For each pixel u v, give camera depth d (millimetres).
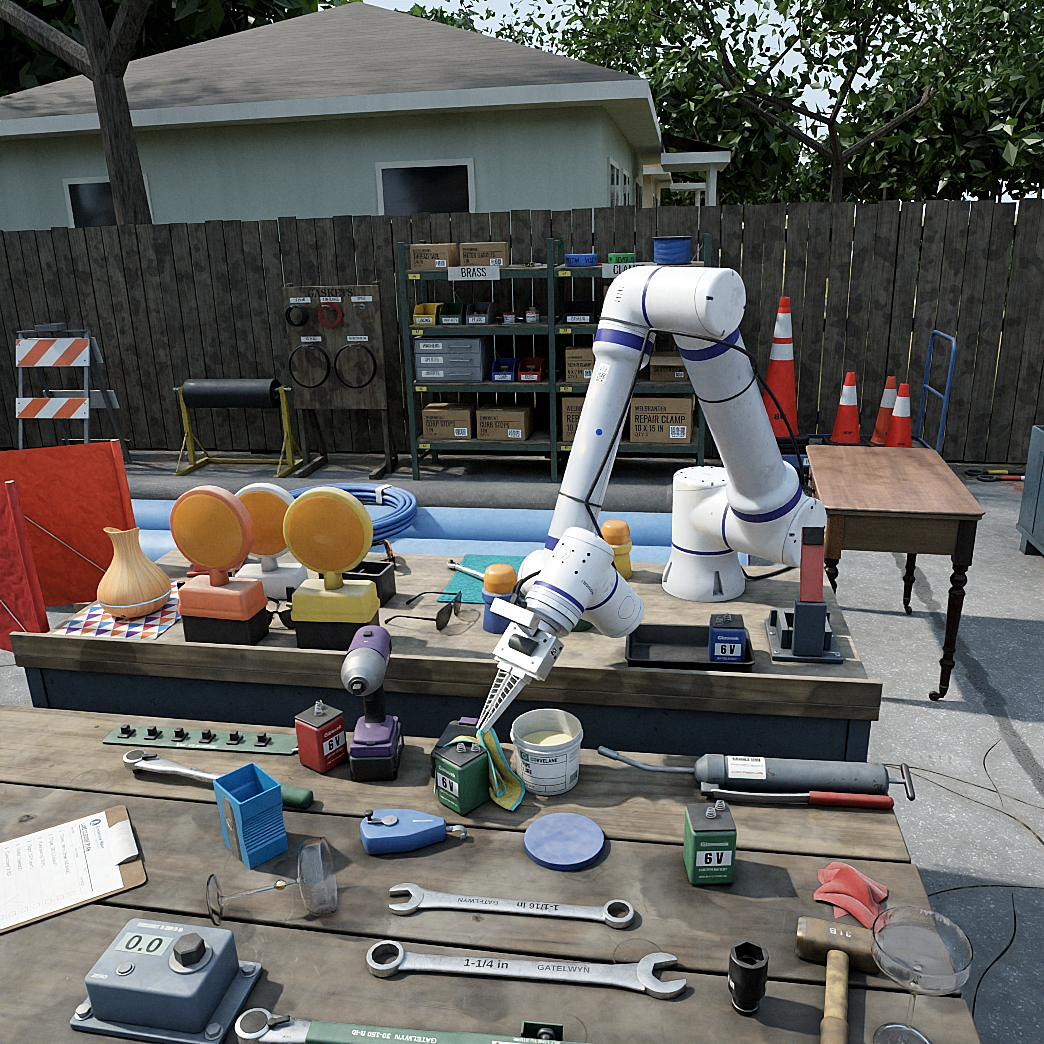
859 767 1466
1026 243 5751
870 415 6259
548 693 1740
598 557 1542
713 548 2085
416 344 6006
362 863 1361
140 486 5157
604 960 1173
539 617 1459
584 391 5889
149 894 1305
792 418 5826
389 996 1121
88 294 6963
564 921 1236
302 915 1259
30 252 6934
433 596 2183
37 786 1580
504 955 1181
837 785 1458
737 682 1666
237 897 1296
